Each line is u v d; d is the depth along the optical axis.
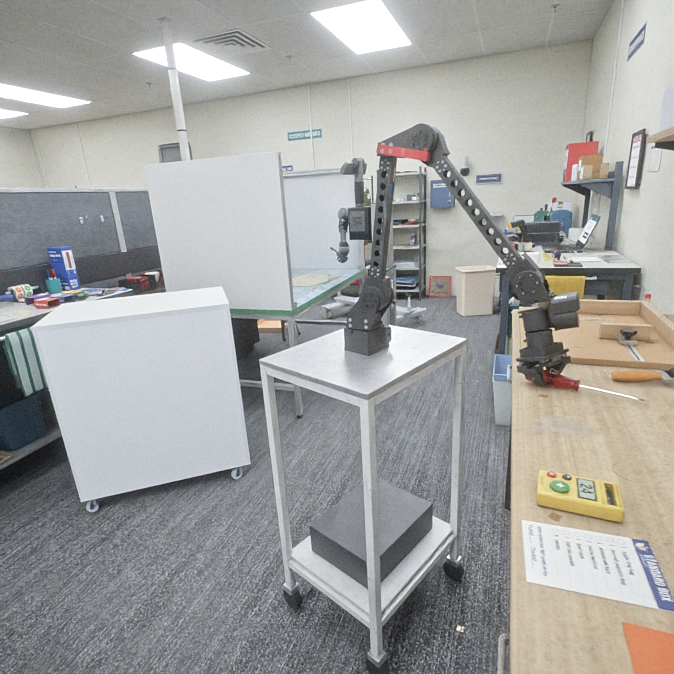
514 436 0.800
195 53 4.175
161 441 1.970
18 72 4.452
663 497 0.625
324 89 5.506
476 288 4.649
